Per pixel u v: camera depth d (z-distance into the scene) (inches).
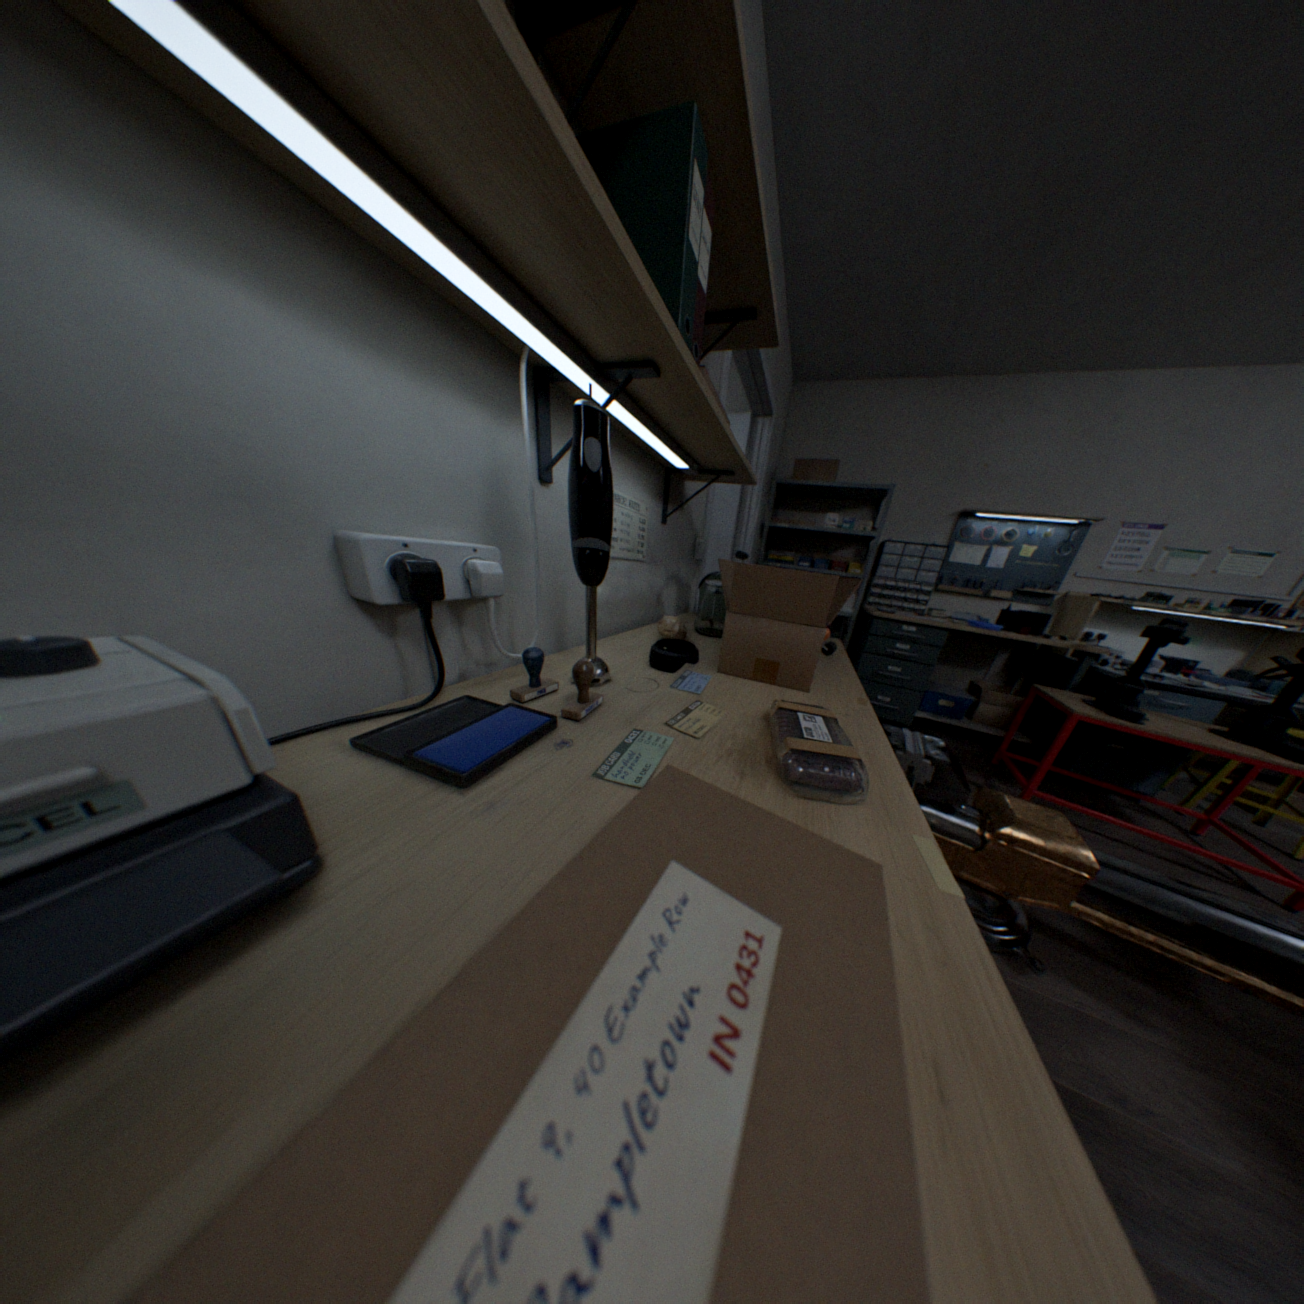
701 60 13.87
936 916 7.96
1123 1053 29.46
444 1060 3.42
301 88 6.72
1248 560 71.05
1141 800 71.86
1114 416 72.01
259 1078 4.42
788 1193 2.95
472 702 14.52
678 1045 3.75
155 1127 3.99
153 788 4.96
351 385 11.14
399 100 6.97
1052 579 82.95
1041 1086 5.38
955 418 81.31
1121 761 68.02
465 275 10.45
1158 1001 33.92
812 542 100.98
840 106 36.86
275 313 9.41
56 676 5.07
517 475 17.76
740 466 29.20
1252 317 54.36
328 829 7.98
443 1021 3.68
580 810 9.61
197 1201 3.60
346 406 11.14
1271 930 27.64
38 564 7.24
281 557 10.52
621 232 9.62
